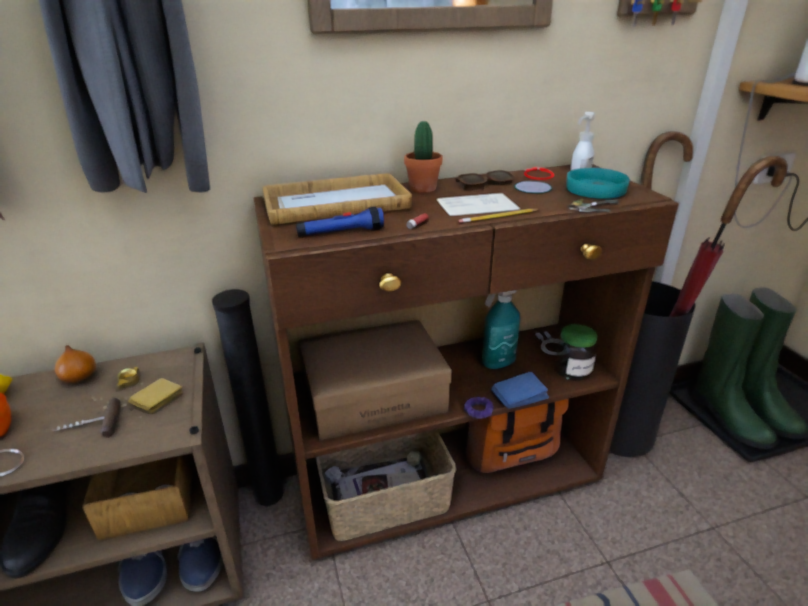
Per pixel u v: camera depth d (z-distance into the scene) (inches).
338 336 49.63
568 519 54.12
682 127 53.32
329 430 44.21
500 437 54.02
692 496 56.39
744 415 63.30
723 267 64.81
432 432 56.31
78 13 30.85
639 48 47.90
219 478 44.03
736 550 50.90
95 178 37.24
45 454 36.72
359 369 45.22
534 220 38.42
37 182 38.93
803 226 65.55
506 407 47.70
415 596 47.40
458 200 42.11
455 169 48.22
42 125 37.35
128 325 46.12
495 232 37.53
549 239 39.17
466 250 37.49
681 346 54.64
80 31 31.32
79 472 35.63
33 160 38.20
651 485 57.71
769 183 60.45
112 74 31.60
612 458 61.11
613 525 53.44
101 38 30.88
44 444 37.55
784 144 58.34
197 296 46.72
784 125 57.07
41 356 45.16
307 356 46.94
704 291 65.86
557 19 44.48
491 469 56.46
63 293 43.22
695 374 72.59
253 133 41.70
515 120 47.67
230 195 43.44
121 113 32.56
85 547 40.80
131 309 45.52
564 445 60.92
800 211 64.13
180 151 40.77
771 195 61.44
